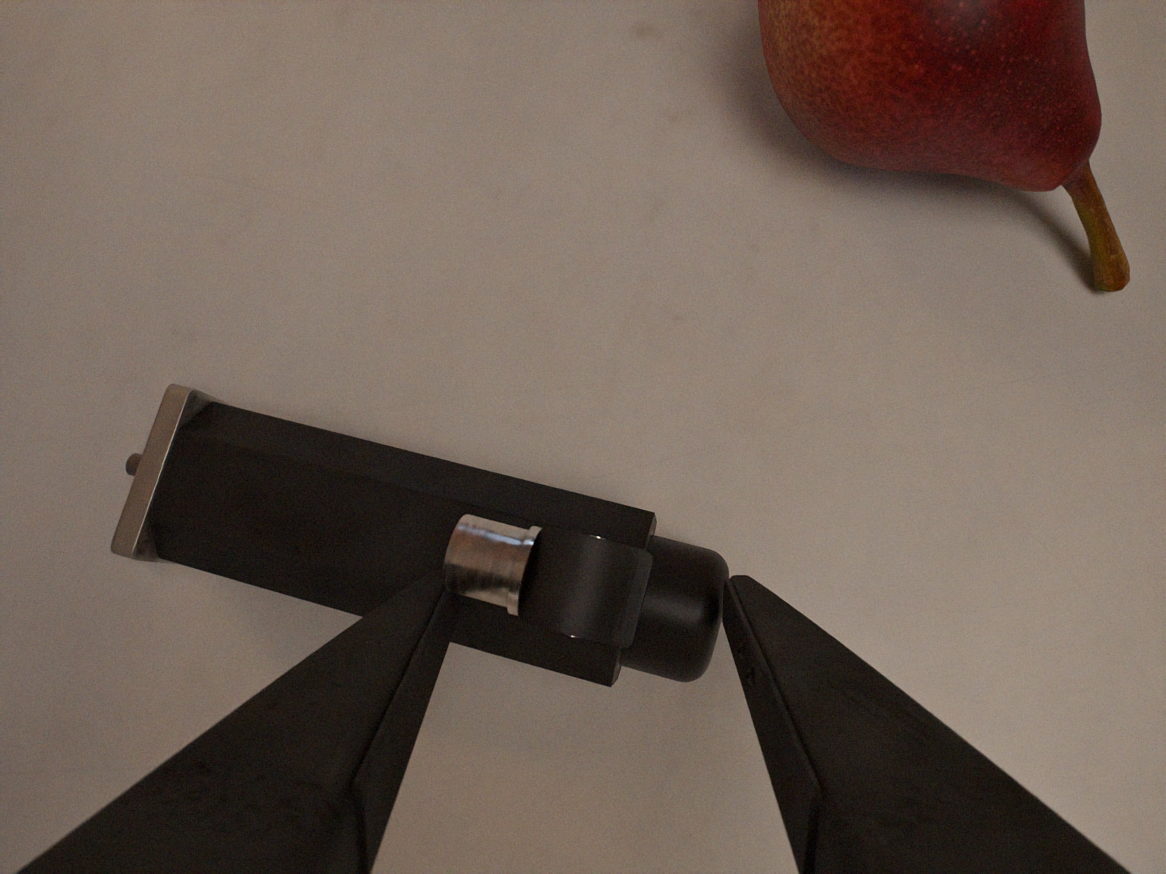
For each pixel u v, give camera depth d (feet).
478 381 0.718
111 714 0.690
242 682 0.685
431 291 0.740
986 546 0.648
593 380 0.708
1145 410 0.657
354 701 0.381
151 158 0.798
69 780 0.682
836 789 0.326
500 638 0.564
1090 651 0.625
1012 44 0.533
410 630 0.460
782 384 0.691
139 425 0.742
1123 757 0.608
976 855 0.284
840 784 0.328
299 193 0.773
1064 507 0.648
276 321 0.749
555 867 0.632
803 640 0.454
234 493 0.586
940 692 0.630
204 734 0.354
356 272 0.751
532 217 0.744
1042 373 0.671
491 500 0.575
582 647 0.549
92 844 0.281
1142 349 0.667
